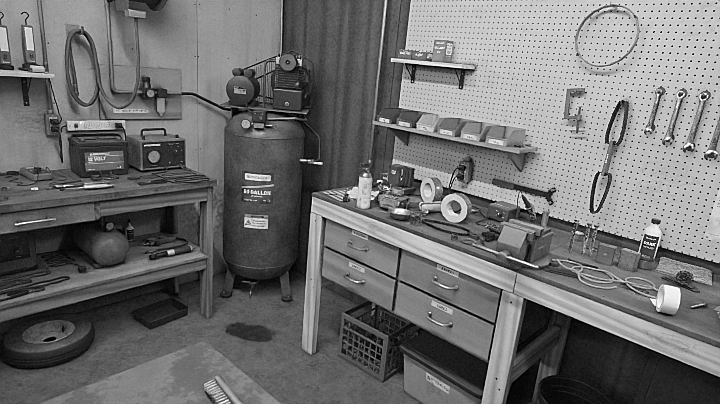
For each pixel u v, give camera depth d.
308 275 2.724
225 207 3.210
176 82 3.066
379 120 2.732
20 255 2.525
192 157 3.295
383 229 2.291
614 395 2.332
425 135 2.806
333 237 2.566
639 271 1.940
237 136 2.994
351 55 3.133
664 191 2.044
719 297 1.771
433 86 2.721
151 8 2.718
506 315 1.919
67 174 2.649
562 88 2.256
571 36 2.198
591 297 1.686
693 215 1.989
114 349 2.710
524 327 2.214
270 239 3.171
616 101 2.114
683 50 1.932
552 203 2.365
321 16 3.262
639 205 2.113
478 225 2.318
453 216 2.319
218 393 1.080
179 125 3.171
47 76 2.416
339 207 2.472
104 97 2.667
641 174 2.091
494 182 2.544
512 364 1.959
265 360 2.733
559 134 2.295
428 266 2.169
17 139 2.565
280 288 3.578
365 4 2.995
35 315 2.851
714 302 1.724
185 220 3.380
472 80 2.555
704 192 1.953
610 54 2.104
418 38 2.742
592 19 2.132
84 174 2.614
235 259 3.222
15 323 2.788
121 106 2.661
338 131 3.313
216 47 3.217
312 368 2.702
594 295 1.681
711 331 1.514
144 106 2.963
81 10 2.622
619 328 1.642
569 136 2.266
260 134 2.964
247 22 3.333
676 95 1.948
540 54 2.301
